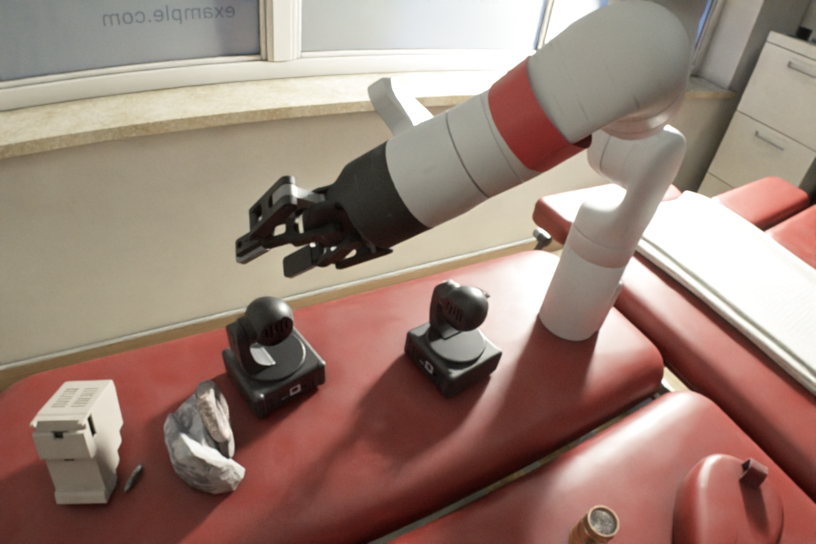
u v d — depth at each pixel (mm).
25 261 989
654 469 526
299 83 1195
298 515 449
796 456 564
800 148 1679
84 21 923
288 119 1116
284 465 485
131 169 1000
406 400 572
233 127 1062
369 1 1215
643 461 535
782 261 905
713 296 784
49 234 985
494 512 477
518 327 695
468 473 523
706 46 1954
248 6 1082
